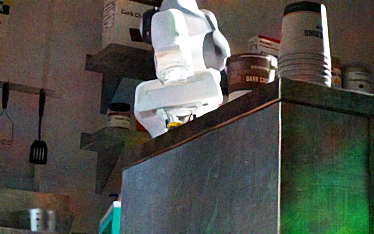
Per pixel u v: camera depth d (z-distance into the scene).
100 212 4.301
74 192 4.267
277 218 1.627
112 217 2.784
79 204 4.266
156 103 2.293
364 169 1.724
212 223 1.831
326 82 1.816
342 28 5.132
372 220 1.708
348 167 1.709
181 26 2.384
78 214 4.254
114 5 4.312
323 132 1.701
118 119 4.168
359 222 1.694
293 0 5.028
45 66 4.332
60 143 4.287
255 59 1.897
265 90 1.719
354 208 1.696
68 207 4.180
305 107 1.696
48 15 4.392
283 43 1.848
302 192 1.655
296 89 1.691
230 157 1.806
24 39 4.318
